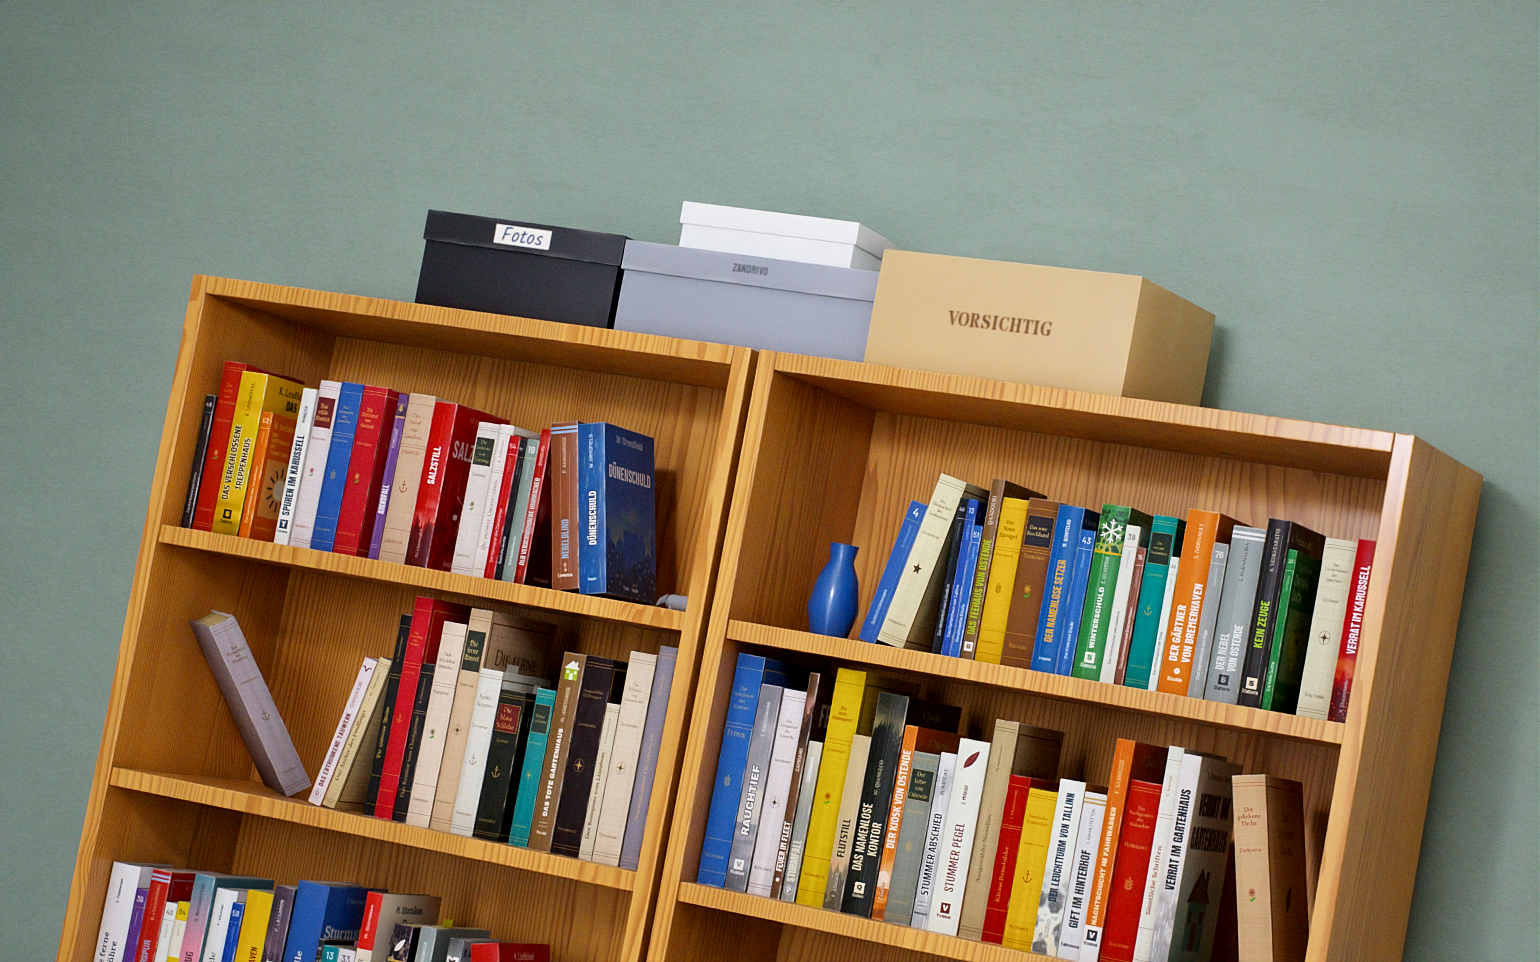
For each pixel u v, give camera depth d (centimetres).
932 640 394.6
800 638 389.0
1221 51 414.0
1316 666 368.7
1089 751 405.3
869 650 385.5
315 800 415.1
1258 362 406.9
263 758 426.7
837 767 389.2
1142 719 403.3
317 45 465.1
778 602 404.2
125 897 423.6
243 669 420.7
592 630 433.3
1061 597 381.2
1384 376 400.7
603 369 432.5
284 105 465.9
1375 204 403.9
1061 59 422.0
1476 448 395.3
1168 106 415.7
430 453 415.5
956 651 384.9
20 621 471.5
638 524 412.5
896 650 384.2
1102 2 420.9
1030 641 382.2
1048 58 422.7
